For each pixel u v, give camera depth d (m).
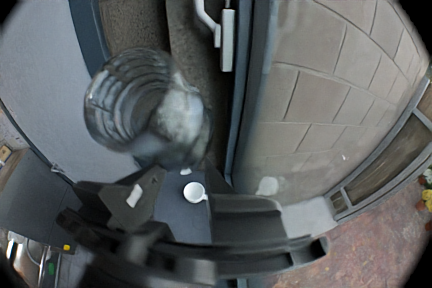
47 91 0.232
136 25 0.198
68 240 0.565
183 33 0.185
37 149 0.423
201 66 0.236
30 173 0.383
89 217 0.050
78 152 0.476
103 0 0.127
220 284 0.240
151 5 0.169
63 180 0.683
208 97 0.291
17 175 0.278
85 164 0.551
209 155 0.445
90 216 0.051
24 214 0.268
